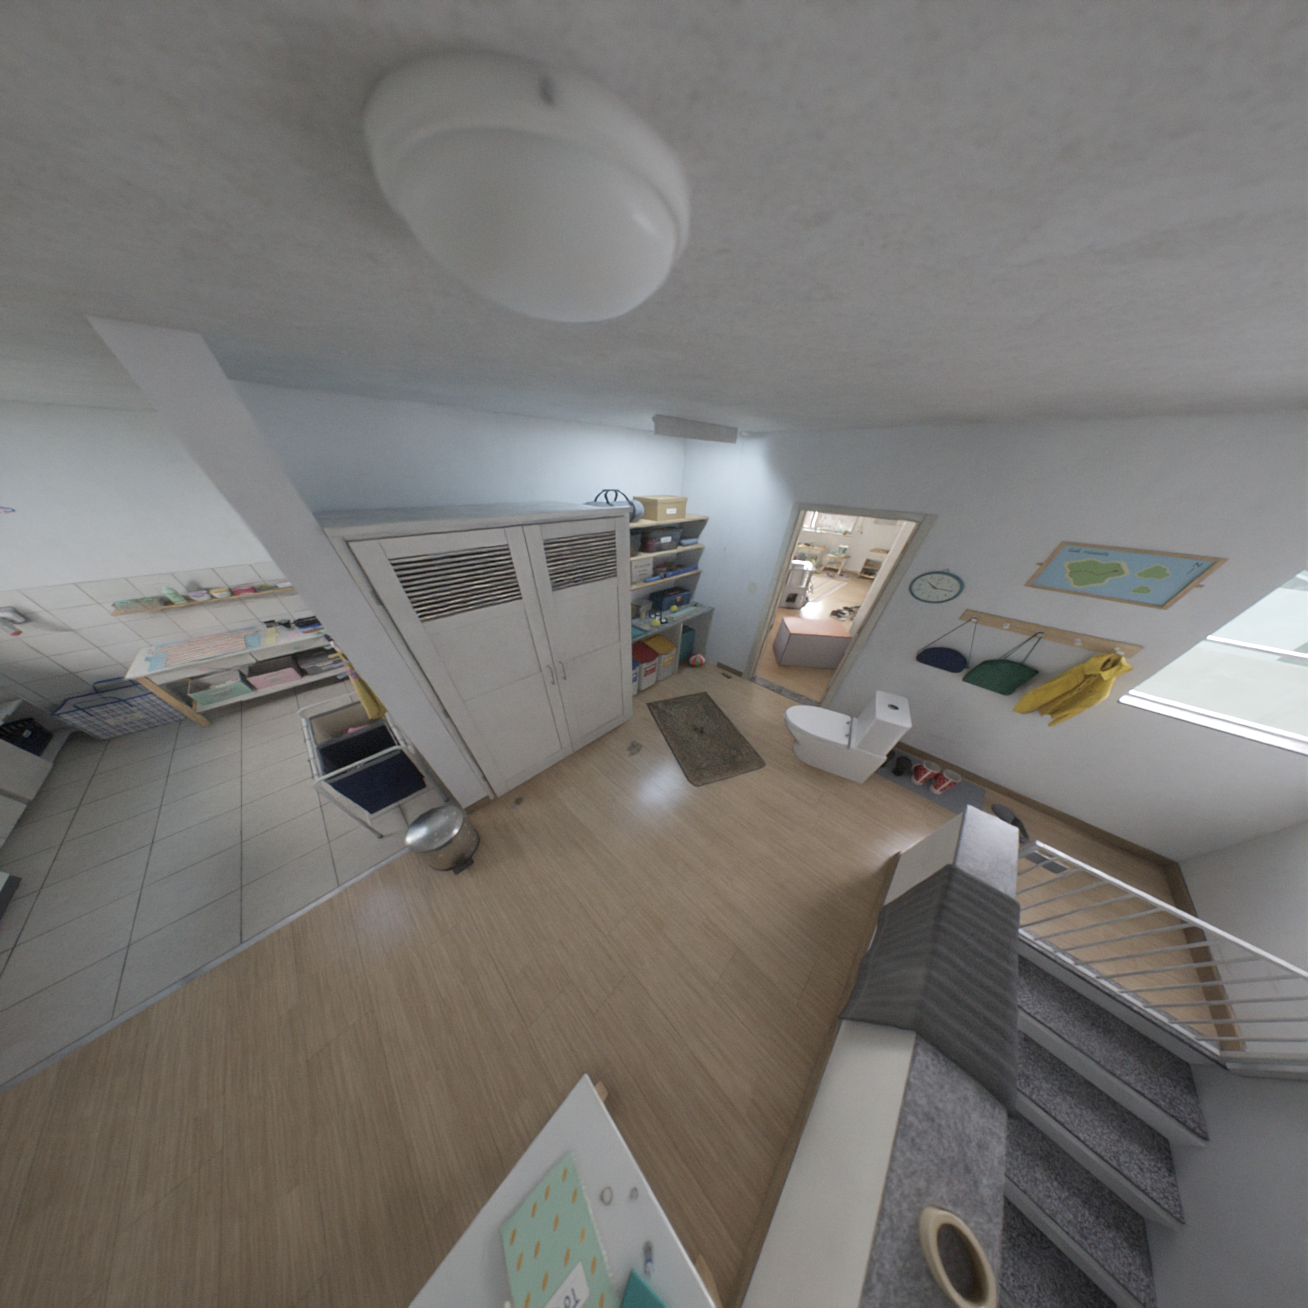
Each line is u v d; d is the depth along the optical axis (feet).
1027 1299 3.730
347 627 3.773
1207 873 5.495
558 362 2.745
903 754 8.371
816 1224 2.576
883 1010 3.373
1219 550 4.322
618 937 4.995
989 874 3.959
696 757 8.114
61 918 5.015
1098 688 5.401
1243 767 5.000
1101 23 0.607
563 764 7.839
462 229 0.929
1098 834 6.563
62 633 7.529
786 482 7.507
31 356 3.054
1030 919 5.342
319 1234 3.030
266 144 0.894
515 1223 2.132
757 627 9.871
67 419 6.439
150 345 2.240
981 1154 2.323
